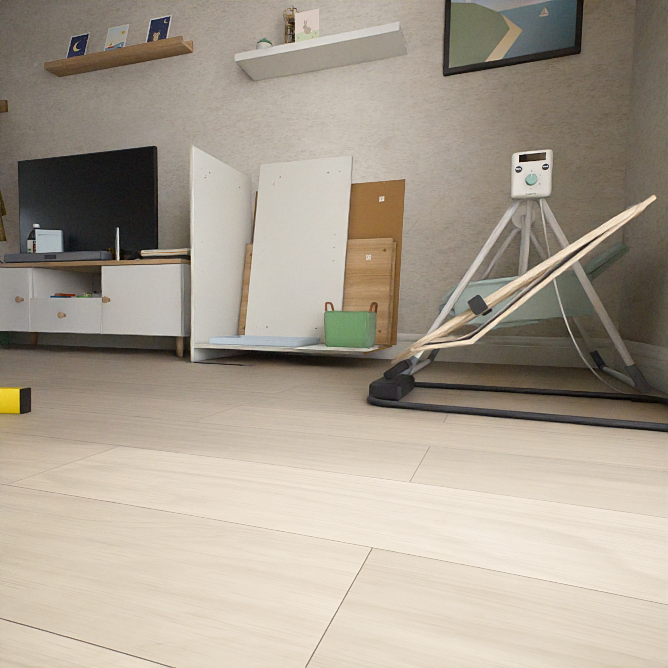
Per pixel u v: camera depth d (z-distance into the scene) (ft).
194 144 8.717
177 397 3.890
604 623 1.093
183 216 8.849
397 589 1.203
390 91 7.498
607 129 6.540
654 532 1.559
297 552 1.379
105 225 8.699
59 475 2.017
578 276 4.656
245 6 8.281
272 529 1.524
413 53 7.363
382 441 2.599
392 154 7.518
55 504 1.716
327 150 7.874
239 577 1.248
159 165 8.986
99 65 9.189
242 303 7.998
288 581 1.231
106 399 3.773
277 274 7.794
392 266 7.283
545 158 4.582
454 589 1.208
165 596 1.165
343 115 7.763
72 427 2.851
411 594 1.183
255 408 3.467
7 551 1.385
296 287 7.648
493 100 7.003
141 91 9.059
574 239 6.709
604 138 6.554
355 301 7.345
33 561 1.329
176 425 2.918
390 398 3.799
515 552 1.402
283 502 1.741
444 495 1.831
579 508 1.735
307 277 7.608
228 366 6.232
